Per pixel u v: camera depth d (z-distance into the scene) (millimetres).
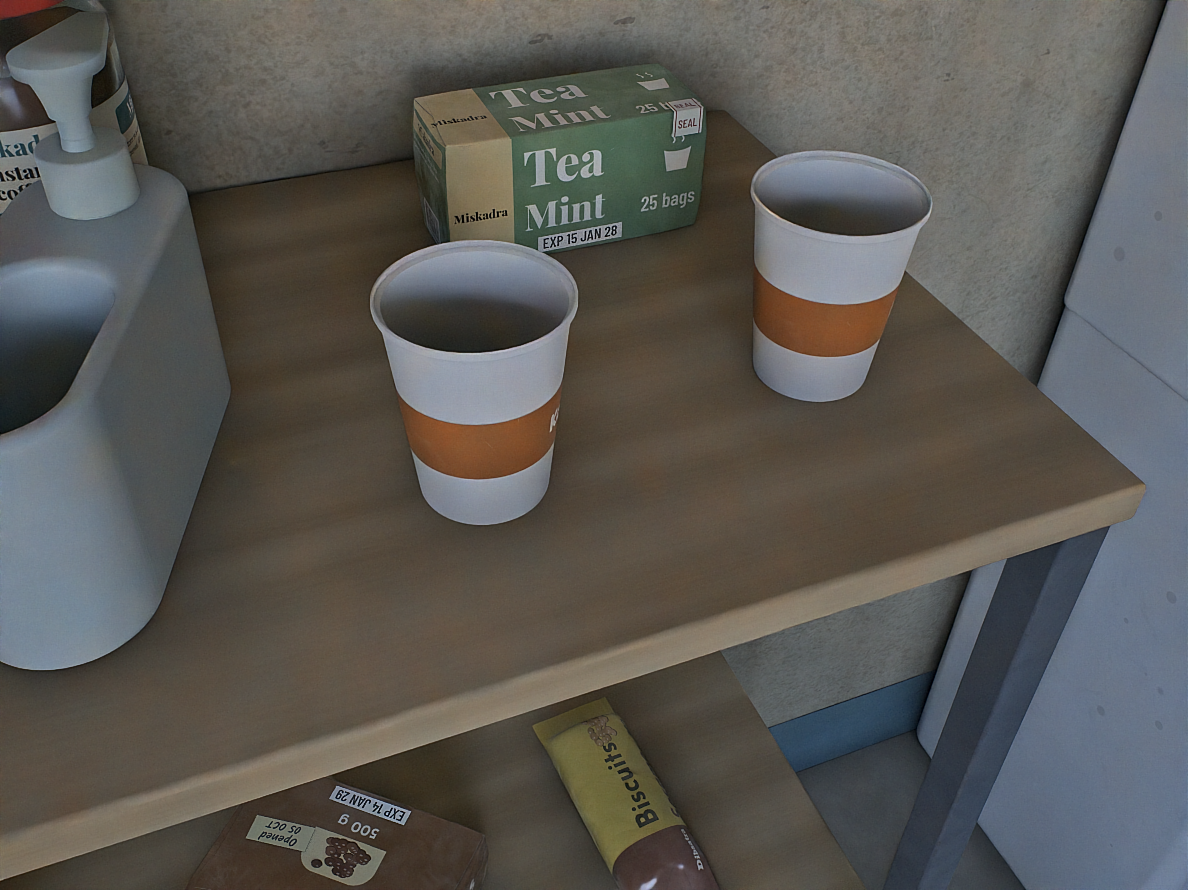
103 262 386
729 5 680
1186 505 877
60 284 392
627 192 573
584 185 561
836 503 445
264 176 635
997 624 525
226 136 613
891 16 729
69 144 398
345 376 499
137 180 430
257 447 462
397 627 393
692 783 849
